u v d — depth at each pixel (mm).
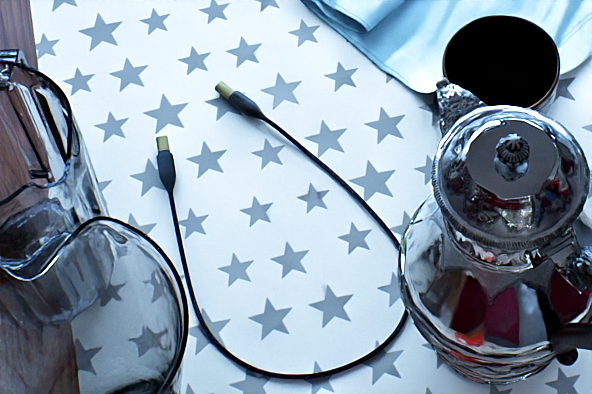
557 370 1007
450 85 871
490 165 817
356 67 1139
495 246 816
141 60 1149
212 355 1021
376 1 1150
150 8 1174
